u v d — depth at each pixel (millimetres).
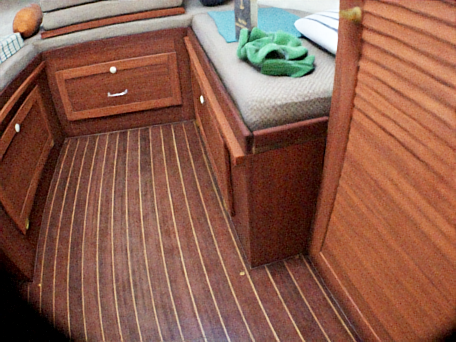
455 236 283
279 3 1635
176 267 791
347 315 595
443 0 287
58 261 700
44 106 1189
